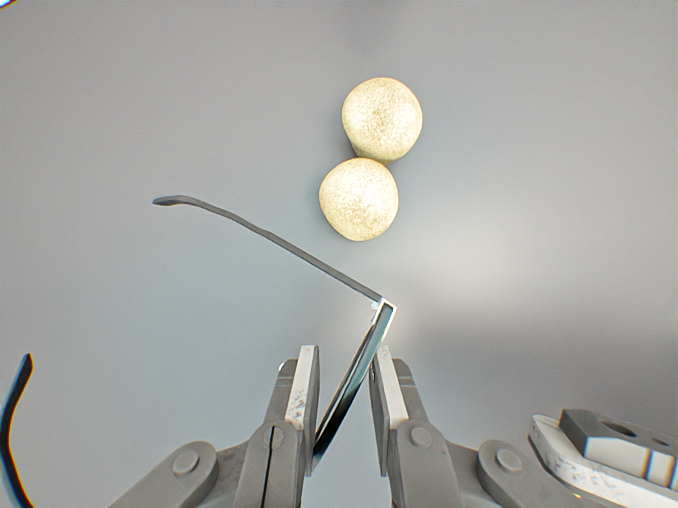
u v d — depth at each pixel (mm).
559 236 230
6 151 215
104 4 215
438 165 226
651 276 234
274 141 221
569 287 232
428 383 230
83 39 215
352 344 227
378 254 226
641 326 234
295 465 62
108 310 220
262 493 56
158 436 224
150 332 222
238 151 220
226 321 224
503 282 230
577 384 234
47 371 220
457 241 228
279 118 221
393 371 93
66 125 216
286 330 225
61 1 213
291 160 222
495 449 65
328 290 225
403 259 227
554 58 226
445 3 223
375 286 227
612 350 234
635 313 234
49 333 219
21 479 222
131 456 224
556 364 233
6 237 217
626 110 229
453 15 223
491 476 60
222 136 220
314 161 223
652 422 237
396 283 227
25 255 217
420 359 229
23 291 218
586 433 65
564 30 226
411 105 175
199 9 217
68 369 221
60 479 223
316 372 99
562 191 229
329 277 225
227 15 218
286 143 221
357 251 225
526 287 231
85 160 217
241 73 219
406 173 225
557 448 66
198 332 223
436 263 228
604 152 230
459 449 71
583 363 234
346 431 229
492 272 229
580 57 227
